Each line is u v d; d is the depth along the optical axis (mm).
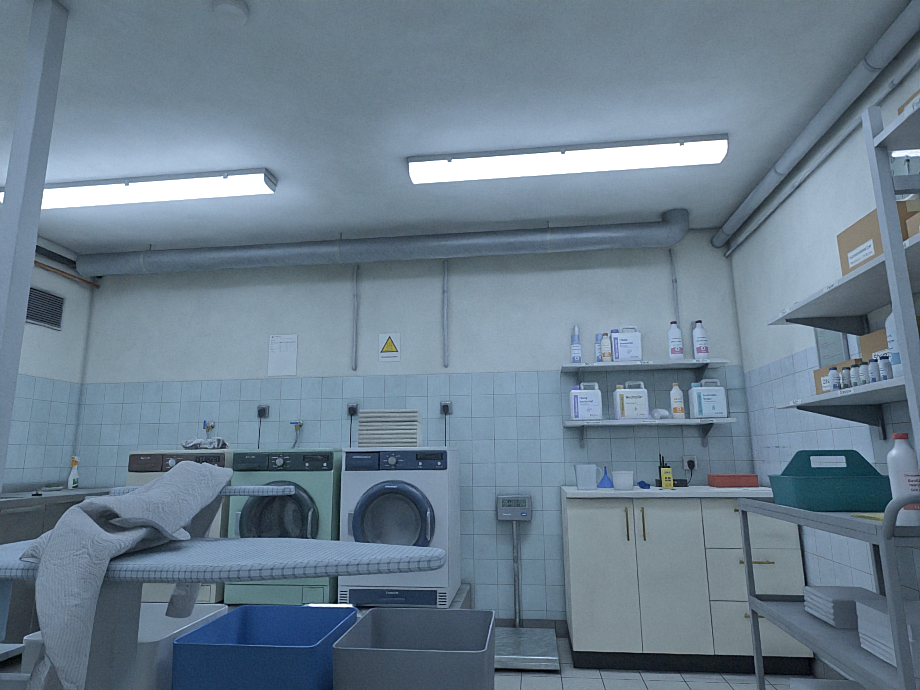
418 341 3990
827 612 1939
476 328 3957
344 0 1921
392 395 3933
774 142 2828
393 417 3376
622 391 3552
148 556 1175
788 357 3035
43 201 3196
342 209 3537
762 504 2090
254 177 3019
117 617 1221
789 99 2485
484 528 3690
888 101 2142
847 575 2535
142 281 4346
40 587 1025
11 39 2082
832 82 2374
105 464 4092
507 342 3912
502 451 3770
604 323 3855
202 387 4114
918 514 1489
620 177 3168
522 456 3748
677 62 2243
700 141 2752
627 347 3598
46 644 983
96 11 1956
